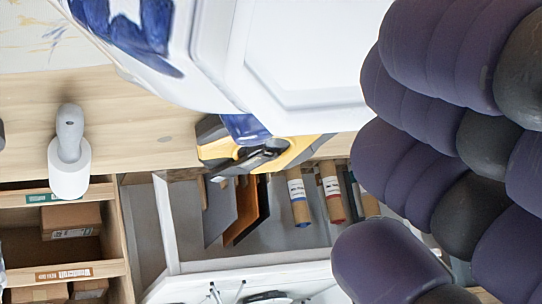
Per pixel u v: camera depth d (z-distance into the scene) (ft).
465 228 0.354
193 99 1.129
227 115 1.371
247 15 0.879
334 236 10.607
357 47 0.997
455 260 8.772
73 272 8.736
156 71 1.107
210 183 9.782
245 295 9.351
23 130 2.965
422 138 0.337
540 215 0.299
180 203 10.690
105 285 9.195
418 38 0.270
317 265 8.330
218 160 3.250
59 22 2.253
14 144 3.085
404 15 0.275
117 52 1.152
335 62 1.006
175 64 1.042
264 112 0.977
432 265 0.399
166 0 0.981
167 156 3.452
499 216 0.346
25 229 10.185
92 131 3.065
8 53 2.382
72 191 3.213
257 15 0.934
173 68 1.059
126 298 8.958
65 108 2.636
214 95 1.073
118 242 9.092
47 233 9.429
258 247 10.698
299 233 10.838
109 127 3.049
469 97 0.262
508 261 0.336
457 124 0.316
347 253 0.415
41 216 9.362
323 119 1.010
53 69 2.518
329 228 10.626
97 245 10.274
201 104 1.129
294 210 9.048
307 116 1.007
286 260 8.442
